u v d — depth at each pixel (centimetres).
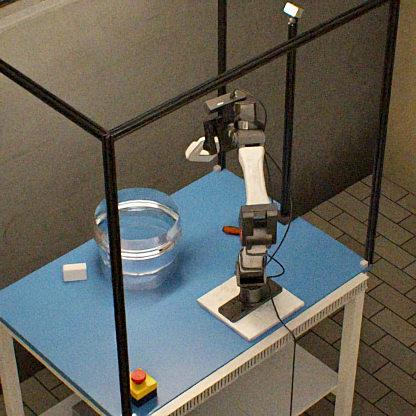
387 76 317.4
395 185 514.5
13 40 349.1
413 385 425.5
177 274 357.1
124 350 294.2
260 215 313.6
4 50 348.7
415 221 495.9
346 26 457.0
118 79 386.9
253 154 316.4
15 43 350.2
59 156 385.6
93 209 409.1
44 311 345.0
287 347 408.1
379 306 456.9
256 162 315.3
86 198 404.0
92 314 344.1
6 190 376.7
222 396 391.0
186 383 323.4
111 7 369.4
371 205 346.1
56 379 428.3
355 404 418.8
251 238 312.9
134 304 347.2
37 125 372.3
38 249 400.0
